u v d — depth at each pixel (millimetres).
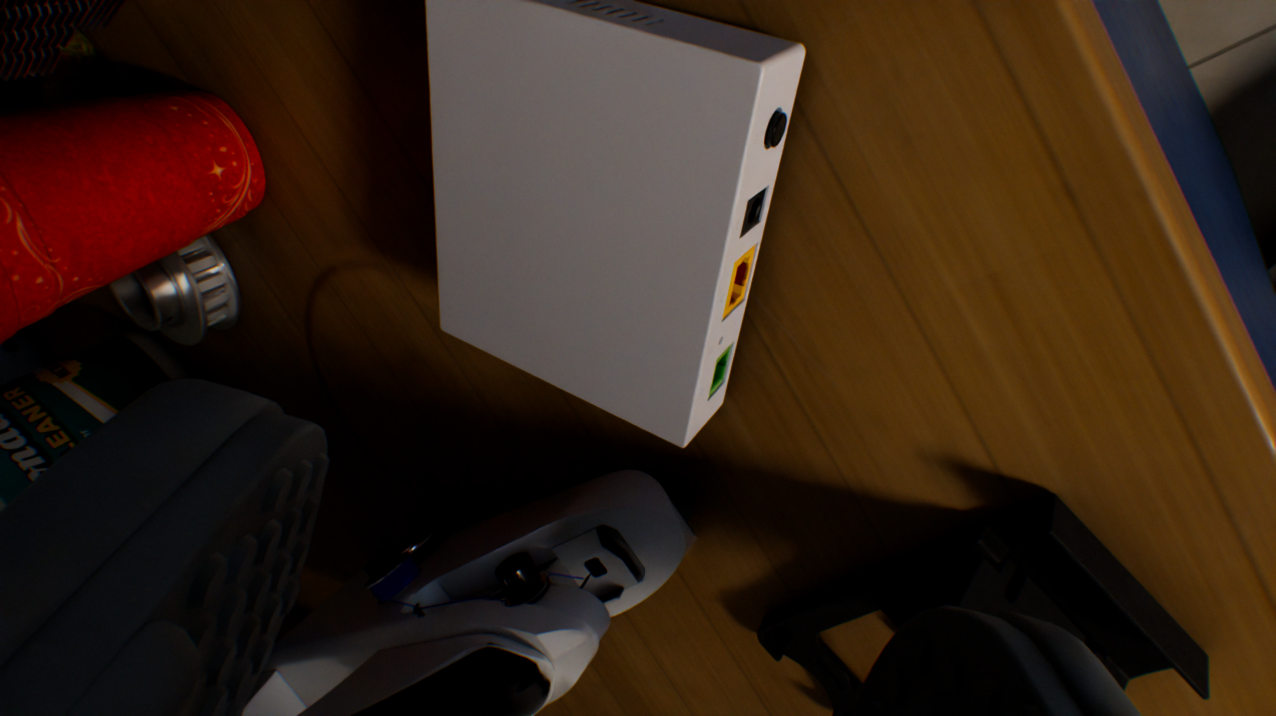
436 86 190
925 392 190
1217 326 151
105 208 239
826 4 160
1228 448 160
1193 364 156
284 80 262
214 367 394
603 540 246
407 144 245
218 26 267
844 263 186
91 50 310
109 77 318
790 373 209
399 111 240
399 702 216
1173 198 156
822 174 178
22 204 219
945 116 159
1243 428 156
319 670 309
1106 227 152
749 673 280
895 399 196
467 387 289
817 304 195
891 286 182
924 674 63
